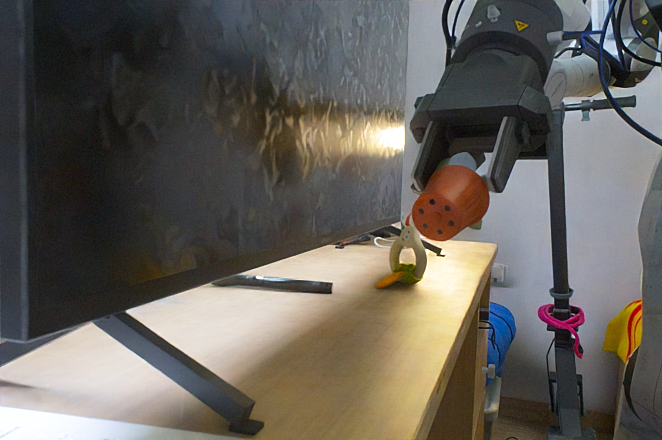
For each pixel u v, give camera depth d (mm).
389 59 1052
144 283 403
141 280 399
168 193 423
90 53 342
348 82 824
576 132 1997
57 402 379
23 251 306
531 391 2105
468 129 497
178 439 328
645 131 763
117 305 378
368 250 1196
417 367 469
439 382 444
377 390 416
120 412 366
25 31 299
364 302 703
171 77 419
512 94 452
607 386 2021
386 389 419
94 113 347
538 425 2073
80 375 429
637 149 1940
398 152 1172
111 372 436
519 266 2089
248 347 508
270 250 601
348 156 845
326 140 748
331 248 1209
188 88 440
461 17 2097
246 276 764
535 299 2078
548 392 2086
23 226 305
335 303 692
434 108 486
